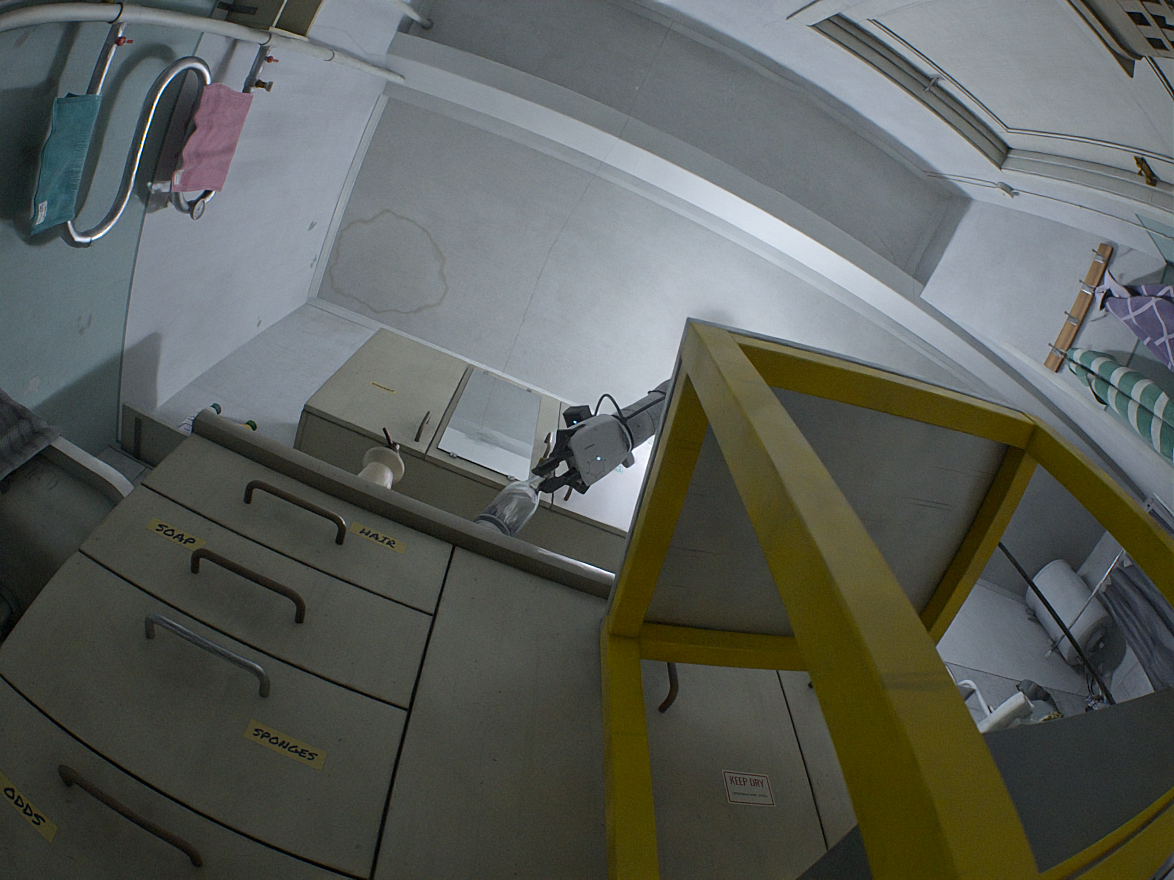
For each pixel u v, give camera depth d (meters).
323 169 2.086
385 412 1.395
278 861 0.342
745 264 2.611
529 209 2.507
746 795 0.608
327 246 2.534
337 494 0.765
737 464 0.340
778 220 2.344
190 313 1.550
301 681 0.508
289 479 0.744
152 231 1.152
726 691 0.763
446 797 0.474
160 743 0.369
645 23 2.132
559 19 2.125
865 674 0.173
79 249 0.880
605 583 0.834
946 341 2.642
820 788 0.654
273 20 0.964
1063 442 0.489
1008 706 1.111
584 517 1.398
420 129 2.334
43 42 0.428
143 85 0.815
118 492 0.686
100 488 0.683
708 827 0.550
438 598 0.723
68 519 0.620
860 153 2.359
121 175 0.914
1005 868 0.096
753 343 0.506
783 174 2.423
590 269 2.627
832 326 2.733
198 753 0.384
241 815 0.359
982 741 0.141
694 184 2.333
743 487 0.324
